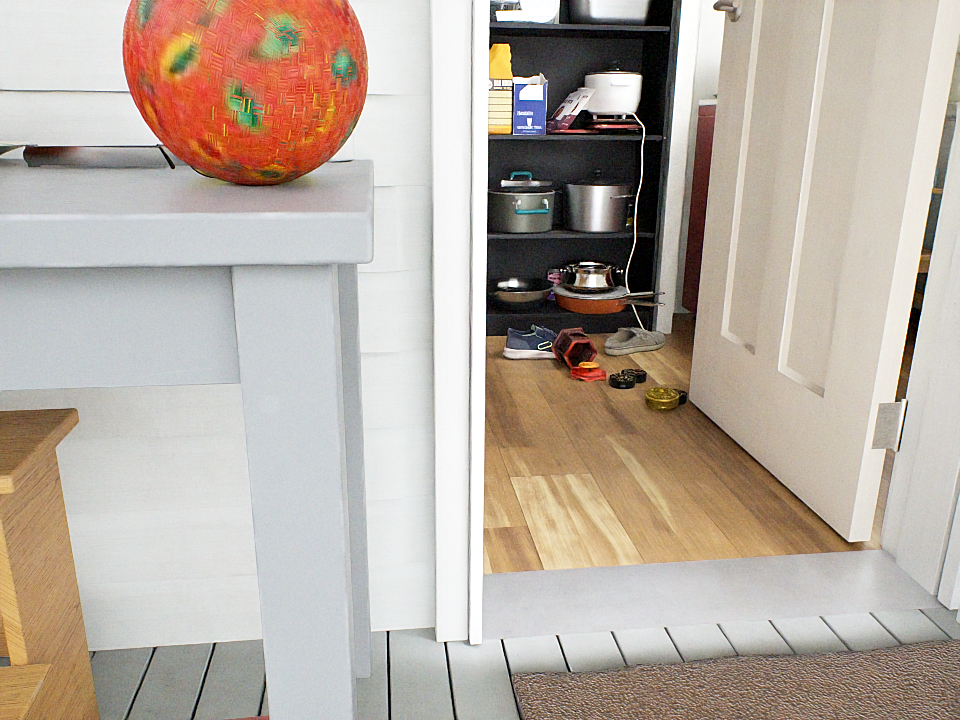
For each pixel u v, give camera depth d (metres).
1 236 0.423
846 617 1.295
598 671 1.136
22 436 0.844
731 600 1.330
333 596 0.541
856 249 1.453
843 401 1.508
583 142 3.058
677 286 3.298
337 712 0.570
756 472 1.827
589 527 1.573
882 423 1.434
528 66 2.949
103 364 0.494
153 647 1.208
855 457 1.475
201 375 0.504
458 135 1.002
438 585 1.193
